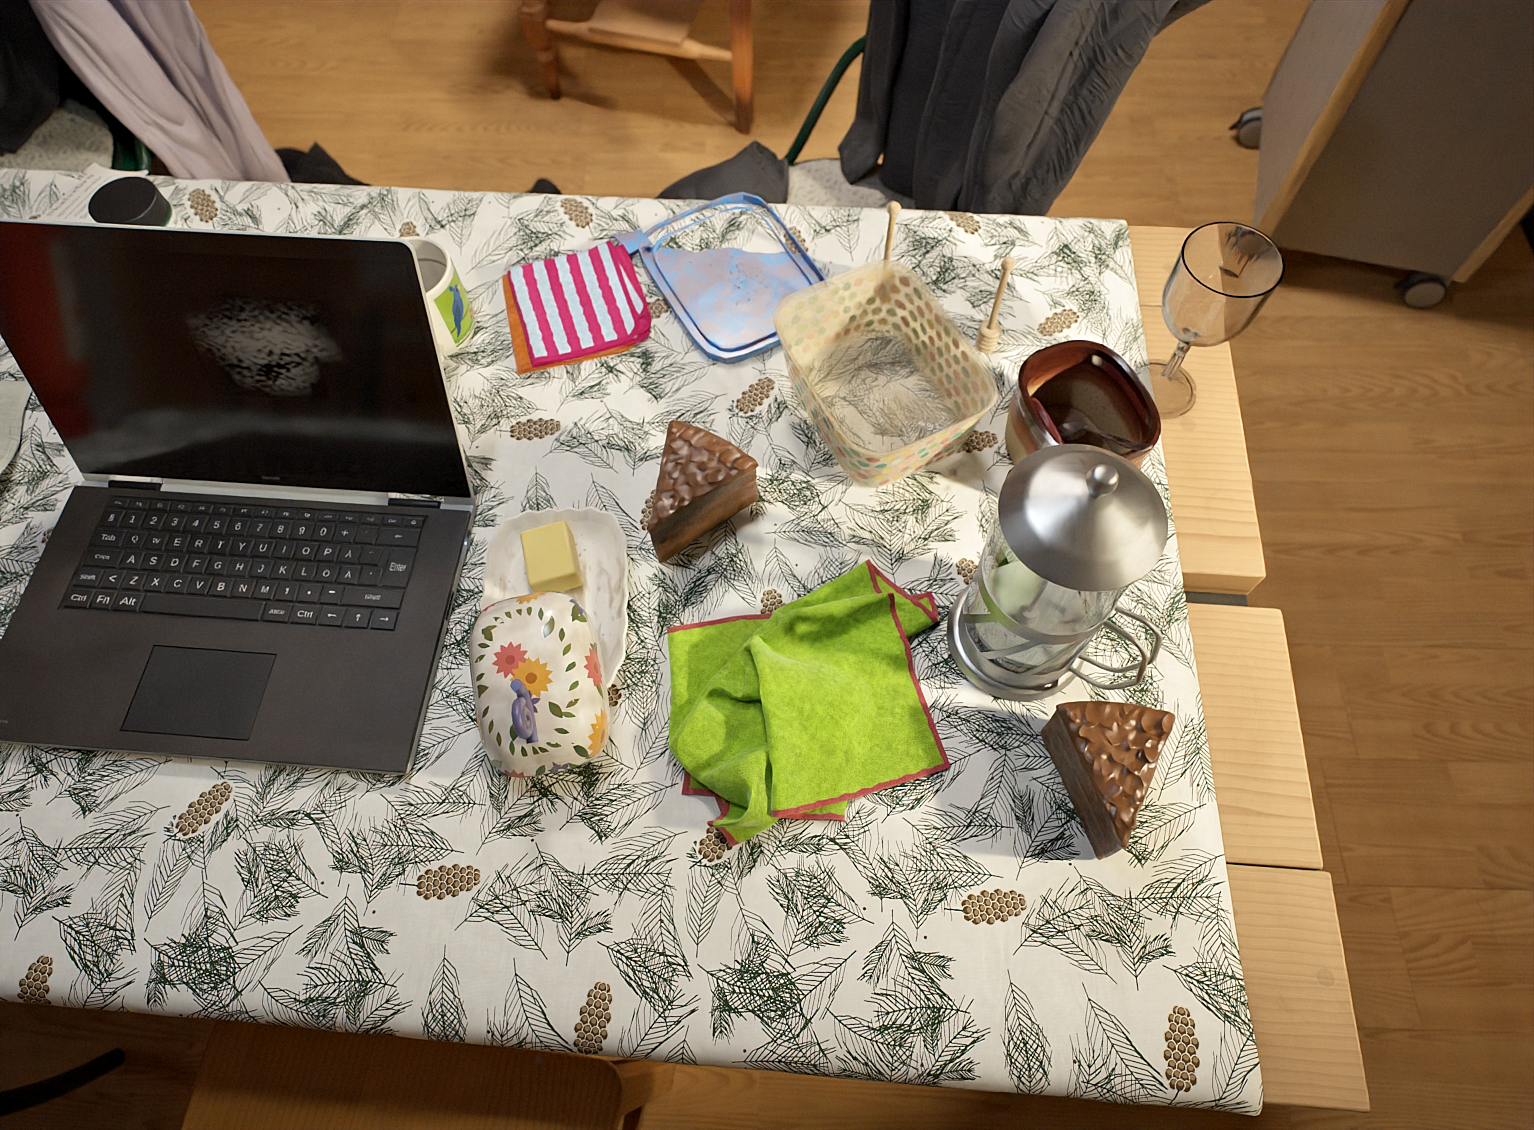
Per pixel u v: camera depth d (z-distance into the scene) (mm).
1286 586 1607
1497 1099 1270
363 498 818
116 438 798
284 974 656
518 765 682
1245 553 797
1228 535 805
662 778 718
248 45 2270
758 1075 1294
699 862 691
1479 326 1846
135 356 742
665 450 771
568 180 2056
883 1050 631
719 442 773
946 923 669
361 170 2079
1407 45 1453
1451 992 1328
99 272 697
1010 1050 630
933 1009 641
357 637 755
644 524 815
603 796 713
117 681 741
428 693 744
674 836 699
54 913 677
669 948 663
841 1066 630
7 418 867
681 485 755
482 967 657
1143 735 661
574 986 651
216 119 1513
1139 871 684
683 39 1952
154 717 728
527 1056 902
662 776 719
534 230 964
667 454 768
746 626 767
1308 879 681
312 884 686
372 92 2191
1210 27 2250
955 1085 629
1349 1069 628
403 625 759
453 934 668
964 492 825
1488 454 1717
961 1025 637
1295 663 1546
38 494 837
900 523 813
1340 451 1725
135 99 1396
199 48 1405
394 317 702
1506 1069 1286
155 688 738
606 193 2037
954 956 659
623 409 869
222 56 2254
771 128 2118
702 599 784
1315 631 1570
